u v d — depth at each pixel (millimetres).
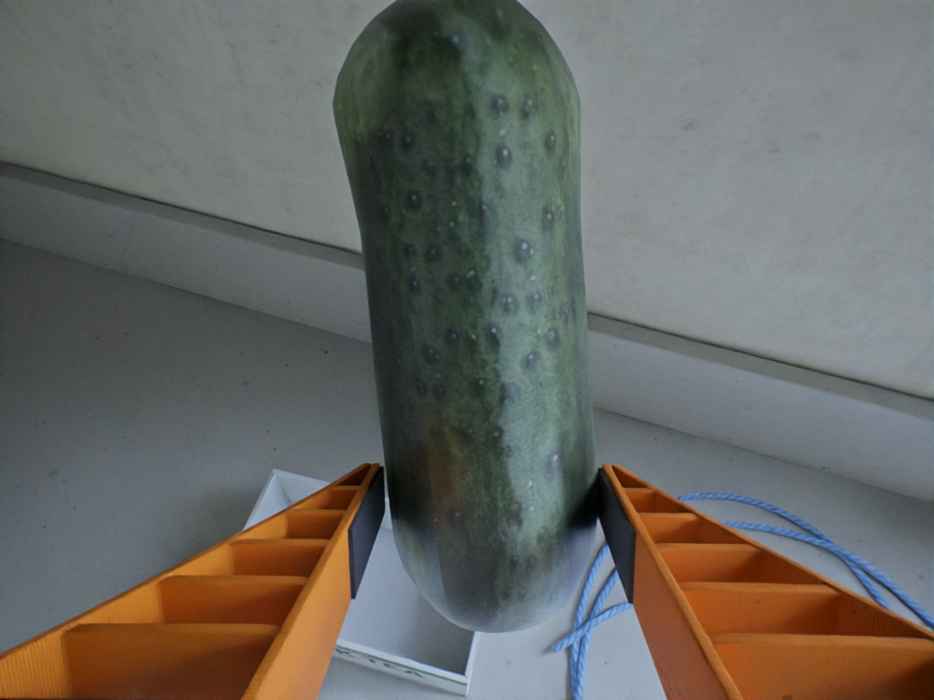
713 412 427
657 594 98
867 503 427
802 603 92
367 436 452
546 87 113
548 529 123
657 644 98
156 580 95
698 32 258
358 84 112
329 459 441
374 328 128
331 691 352
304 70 337
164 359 492
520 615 125
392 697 350
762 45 254
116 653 84
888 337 349
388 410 128
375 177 115
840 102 261
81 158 466
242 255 465
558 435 123
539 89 111
